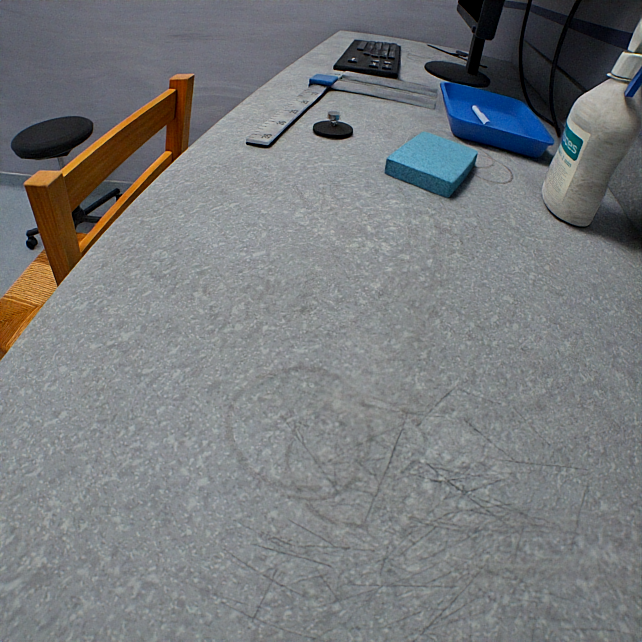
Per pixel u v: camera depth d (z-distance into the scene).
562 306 0.328
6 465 0.203
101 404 0.241
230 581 0.178
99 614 0.160
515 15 1.094
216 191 0.413
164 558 0.182
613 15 0.607
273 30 1.307
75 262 0.551
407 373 0.273
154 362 0.267
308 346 0.284
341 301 0.315
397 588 0.179
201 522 0.198
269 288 0.320
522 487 0.218
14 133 1.849
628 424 0.247
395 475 0.224
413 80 0.776
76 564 0.173
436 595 0.176
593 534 0.196
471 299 0.325
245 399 0.253
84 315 0.290
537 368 0.280
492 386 0.268
